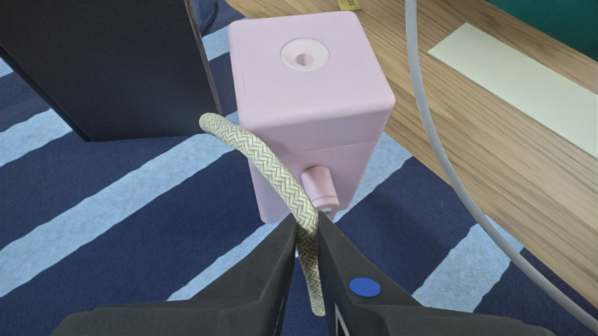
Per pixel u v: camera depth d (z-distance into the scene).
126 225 0.210
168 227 0.209
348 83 0.128
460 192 0.137
